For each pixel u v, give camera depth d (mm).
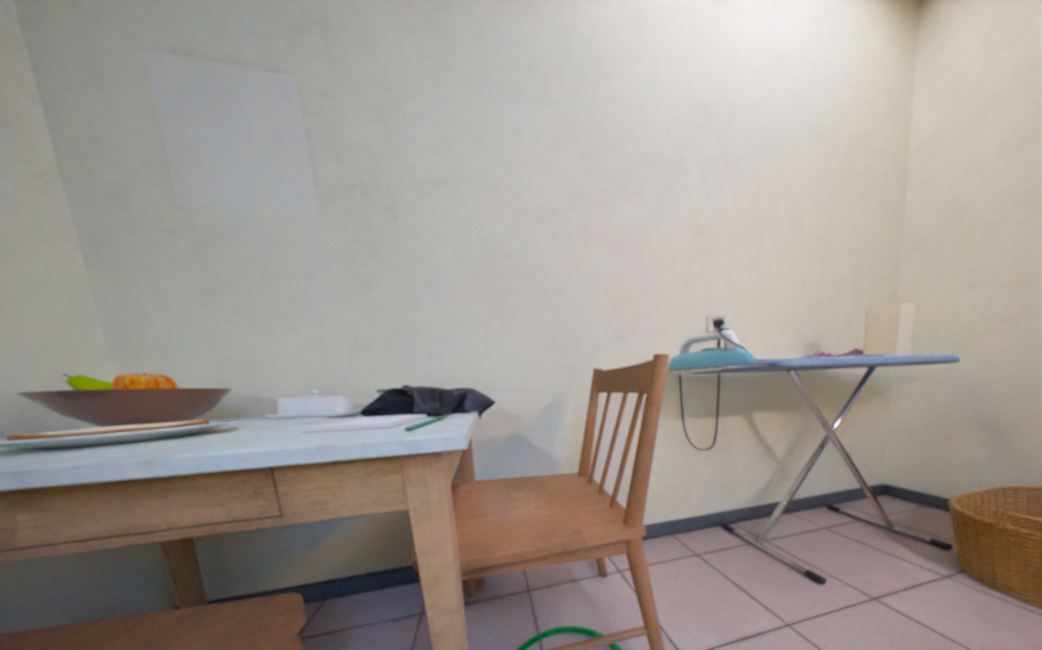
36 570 537
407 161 776
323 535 825
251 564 789
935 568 852
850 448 1307
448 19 764
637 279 971
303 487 282
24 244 564
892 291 1264
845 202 1149
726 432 1129
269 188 712
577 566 937
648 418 485
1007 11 958
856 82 1100
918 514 1179
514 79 817
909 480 1298
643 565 510
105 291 661
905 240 1235
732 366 715
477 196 826
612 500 588
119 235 657
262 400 755
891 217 1216
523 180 851
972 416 1111
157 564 726
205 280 702
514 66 814
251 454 239
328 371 784
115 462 219
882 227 1210
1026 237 966
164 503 257
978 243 1058
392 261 793
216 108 673
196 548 755
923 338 1213
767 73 1006
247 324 731
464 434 280
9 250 545
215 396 597
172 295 690
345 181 748
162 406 525
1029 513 926
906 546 966
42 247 587
